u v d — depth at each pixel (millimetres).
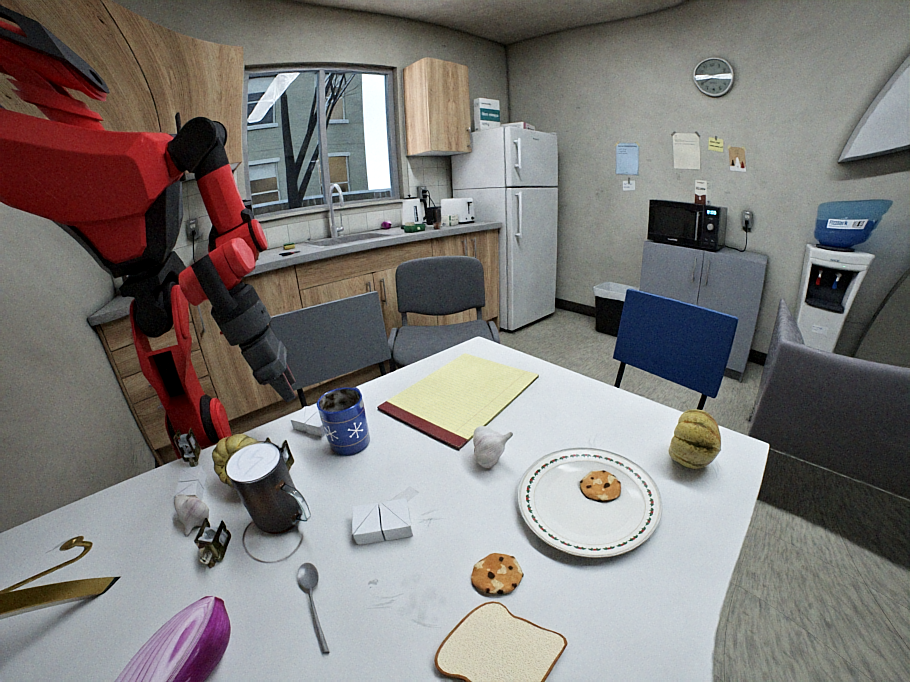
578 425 635
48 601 270
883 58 1275
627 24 1981
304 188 6101
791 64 1423
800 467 1181
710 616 261
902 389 689
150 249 562
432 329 1846
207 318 1442
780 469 1212
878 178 1337
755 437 1061
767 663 636
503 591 340
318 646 263
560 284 3390
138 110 1081
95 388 897
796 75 1421
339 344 1133
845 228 1286
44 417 673
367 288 2032
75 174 421
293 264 1656
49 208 428
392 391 778
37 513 599
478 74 2786
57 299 854
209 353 1483
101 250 490
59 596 274
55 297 849
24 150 397
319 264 1792
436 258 1886
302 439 621
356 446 580
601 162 2687
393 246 2078
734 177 1935
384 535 416
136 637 261
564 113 2760
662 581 323
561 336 2840
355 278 1961
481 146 2529
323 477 531
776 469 1221
